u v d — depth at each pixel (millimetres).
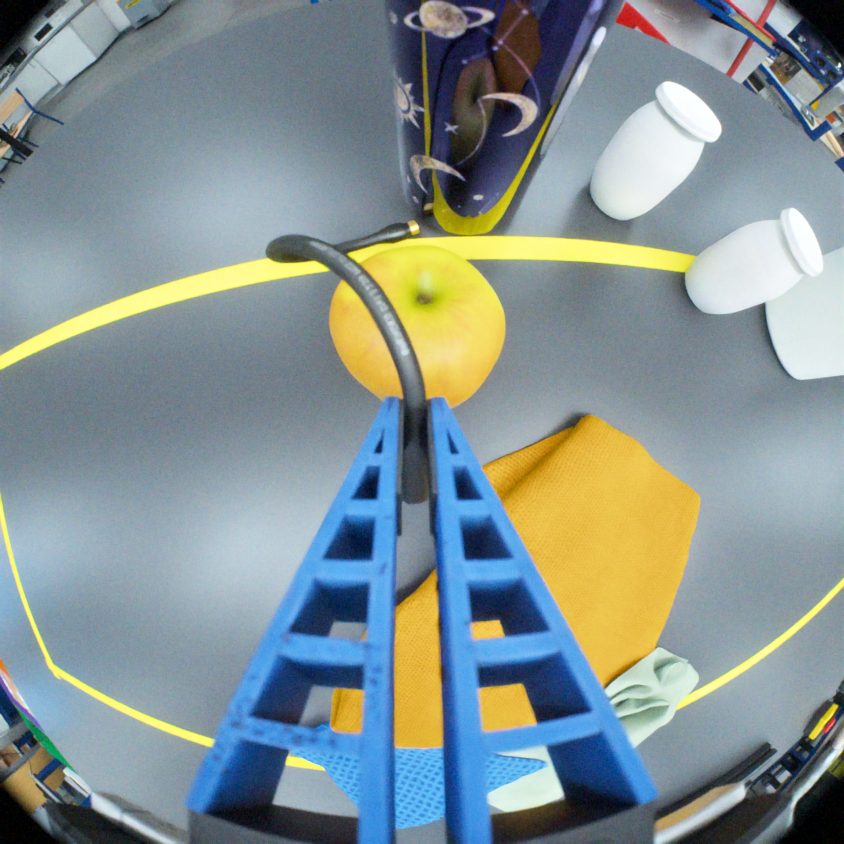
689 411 189
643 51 193
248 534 188
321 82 191
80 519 188
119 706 186
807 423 190
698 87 193
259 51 191
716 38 333
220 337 189
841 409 190
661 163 121
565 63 64
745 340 190
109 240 189
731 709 187
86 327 189
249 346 189
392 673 51
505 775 170
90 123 191
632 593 181
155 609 187
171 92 191
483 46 61
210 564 188
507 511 173
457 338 121
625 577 181
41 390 188
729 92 193
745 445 189
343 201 190
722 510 189
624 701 171
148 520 188
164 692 187
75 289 189
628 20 374
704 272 162
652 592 179
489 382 189
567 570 171
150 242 189
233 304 189
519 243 190
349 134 190
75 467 188
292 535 188
